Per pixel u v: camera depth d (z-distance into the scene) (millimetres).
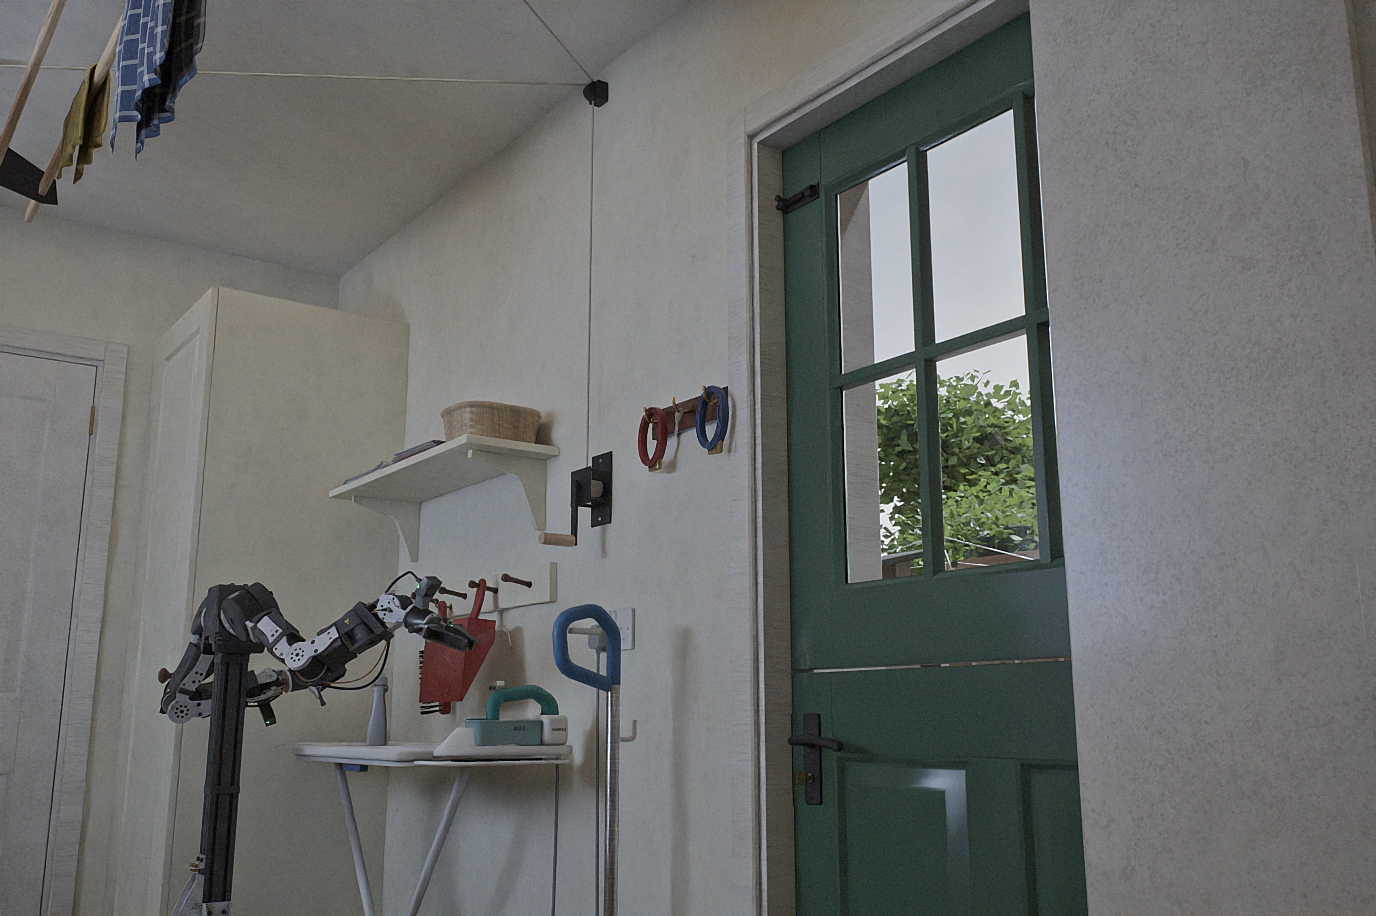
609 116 2871
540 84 2890
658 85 2708
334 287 4274
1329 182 817
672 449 2492
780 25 2367
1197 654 866
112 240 3865
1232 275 879
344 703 3401
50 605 3590
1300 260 840
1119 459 937
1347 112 813
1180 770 866
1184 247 913
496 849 2885
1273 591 827
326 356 3540
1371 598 763
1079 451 967
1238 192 883
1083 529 955
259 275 4124
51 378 3694
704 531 2369
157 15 1788
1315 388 820
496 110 3119
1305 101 838
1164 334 918
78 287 3782
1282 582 822
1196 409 889
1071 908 1684
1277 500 832
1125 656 912
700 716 2308
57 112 3131
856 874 2024
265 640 2606
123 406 3800
